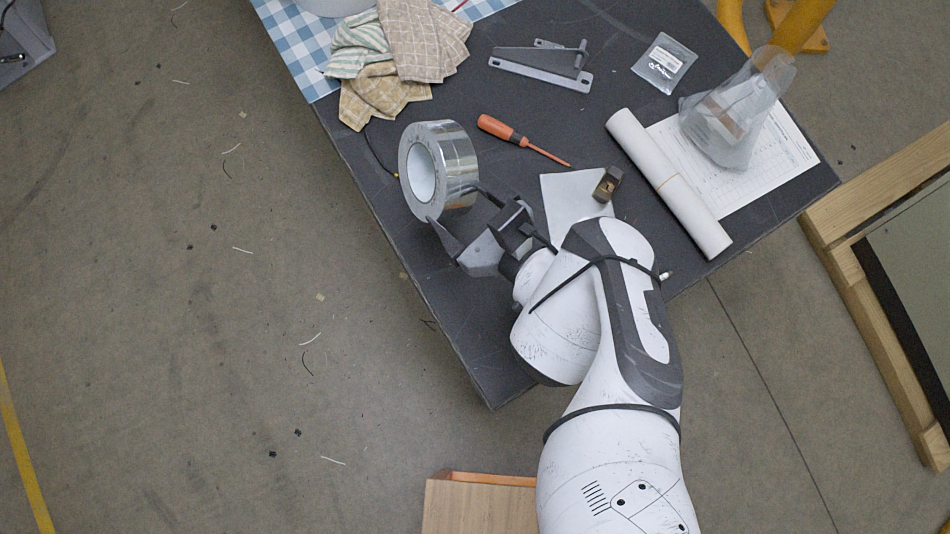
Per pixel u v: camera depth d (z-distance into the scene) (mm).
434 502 1030
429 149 839
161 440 1822
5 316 1917
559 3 1243
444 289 1082
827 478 1797
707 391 1876
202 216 2017
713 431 1843
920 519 1748
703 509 1780
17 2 1956
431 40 1157
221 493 1783
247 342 1908
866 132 2129
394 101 1150
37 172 2064
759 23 2248
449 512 1025
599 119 1171
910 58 2235
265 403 1859
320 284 1959
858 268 1859
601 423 454
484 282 1085
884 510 1762
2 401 1837
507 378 1042
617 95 1185
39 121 2122
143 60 2186
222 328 1919
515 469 1815
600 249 596
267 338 1912
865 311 1854
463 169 829
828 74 2194
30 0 2130
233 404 1857
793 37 1422
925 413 1759
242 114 2118
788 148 1158
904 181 1947
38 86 2165
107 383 1865
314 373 1886
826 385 1878
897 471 1796
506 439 1839
